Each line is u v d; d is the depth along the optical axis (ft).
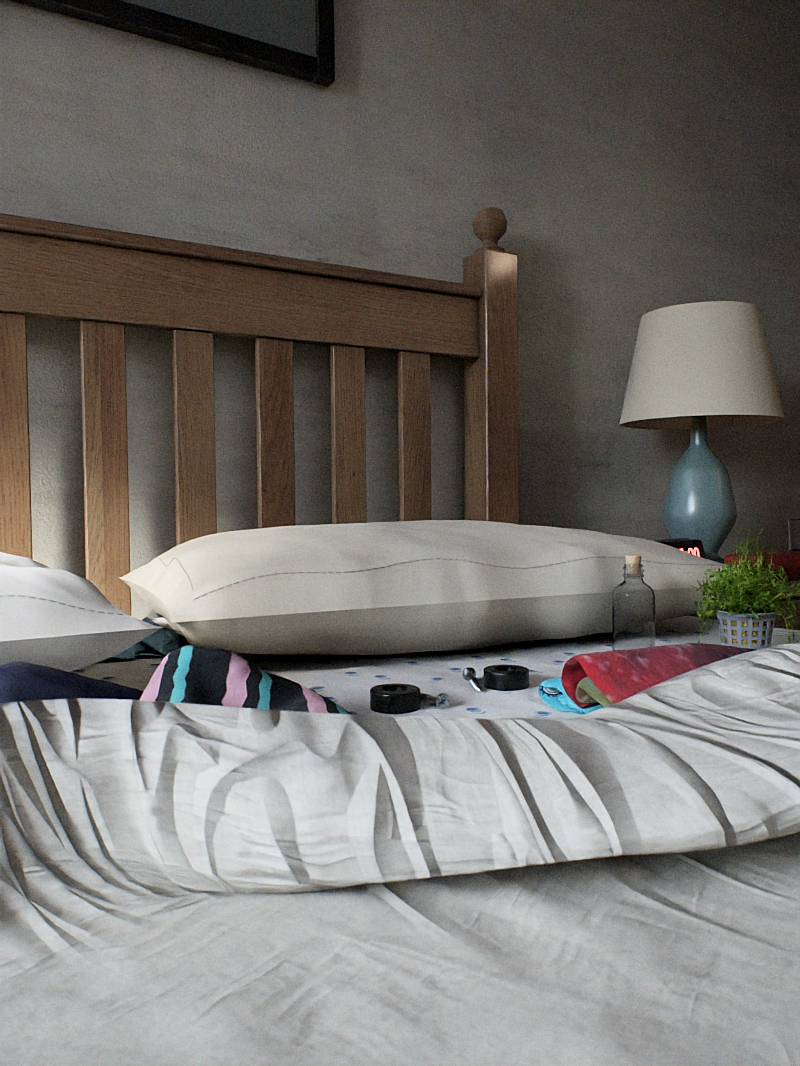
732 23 6.024
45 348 3.722
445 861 0.871
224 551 2.588
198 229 4.062
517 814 0.895
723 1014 0.731
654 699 1.323
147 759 0.958
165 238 3.719
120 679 2.423
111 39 3.829
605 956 0.826
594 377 5.428
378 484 4.620
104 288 3.625
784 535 6.504
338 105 4.429
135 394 3.929
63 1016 0.729
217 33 3.993
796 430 6.545
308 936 0.863
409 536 2.711
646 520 5.713
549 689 2.068
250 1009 0.740
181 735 0.970
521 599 2.602
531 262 5.132
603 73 5.394
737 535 6.213
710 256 5.972
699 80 5.862
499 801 0.910
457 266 4.850
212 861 0.922
